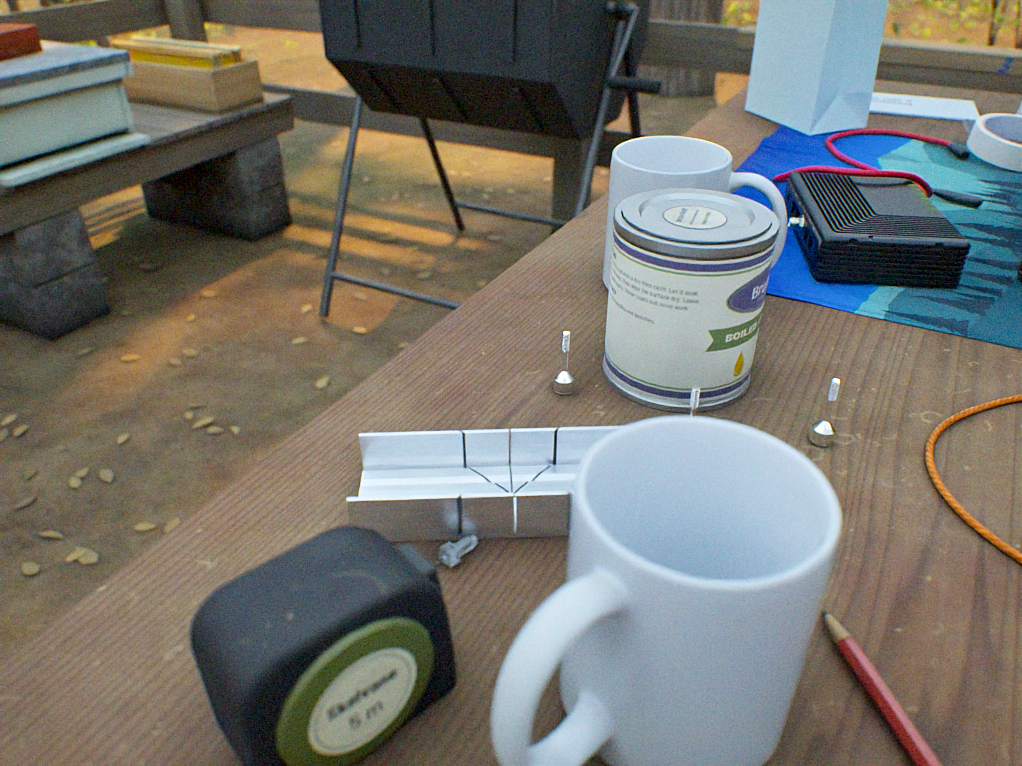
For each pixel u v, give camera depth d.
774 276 0.582
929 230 0.563
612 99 1.899
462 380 0.467
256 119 2.494
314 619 0.232
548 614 0.212
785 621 0.216
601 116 1.762
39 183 1.924
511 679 0.211
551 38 1.563
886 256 0.555
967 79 1.923
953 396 0.450
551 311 0.540
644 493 0.282
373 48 1.773
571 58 1.645
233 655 0.226
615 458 0.265
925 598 0.325
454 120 1.934
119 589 0.331
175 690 0.290
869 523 0.362
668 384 0.431
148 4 2.889
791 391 0.455
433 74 1.746
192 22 2.959
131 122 2.142
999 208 0.701
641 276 0.408
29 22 2.536
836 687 0.289
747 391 0.456
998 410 0.438
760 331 0.515
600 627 0.235
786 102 0.919
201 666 0.241
